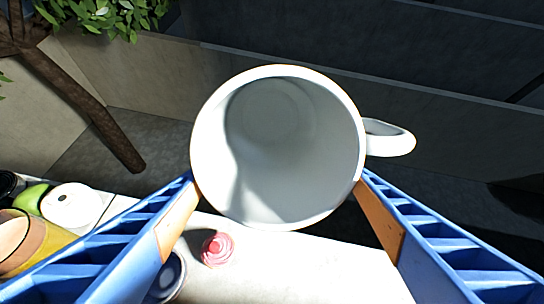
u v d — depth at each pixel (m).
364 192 0.102
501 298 0.054
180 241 0.434
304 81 0.106
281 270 0.424
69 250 0.062
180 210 0.090
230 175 0.137
